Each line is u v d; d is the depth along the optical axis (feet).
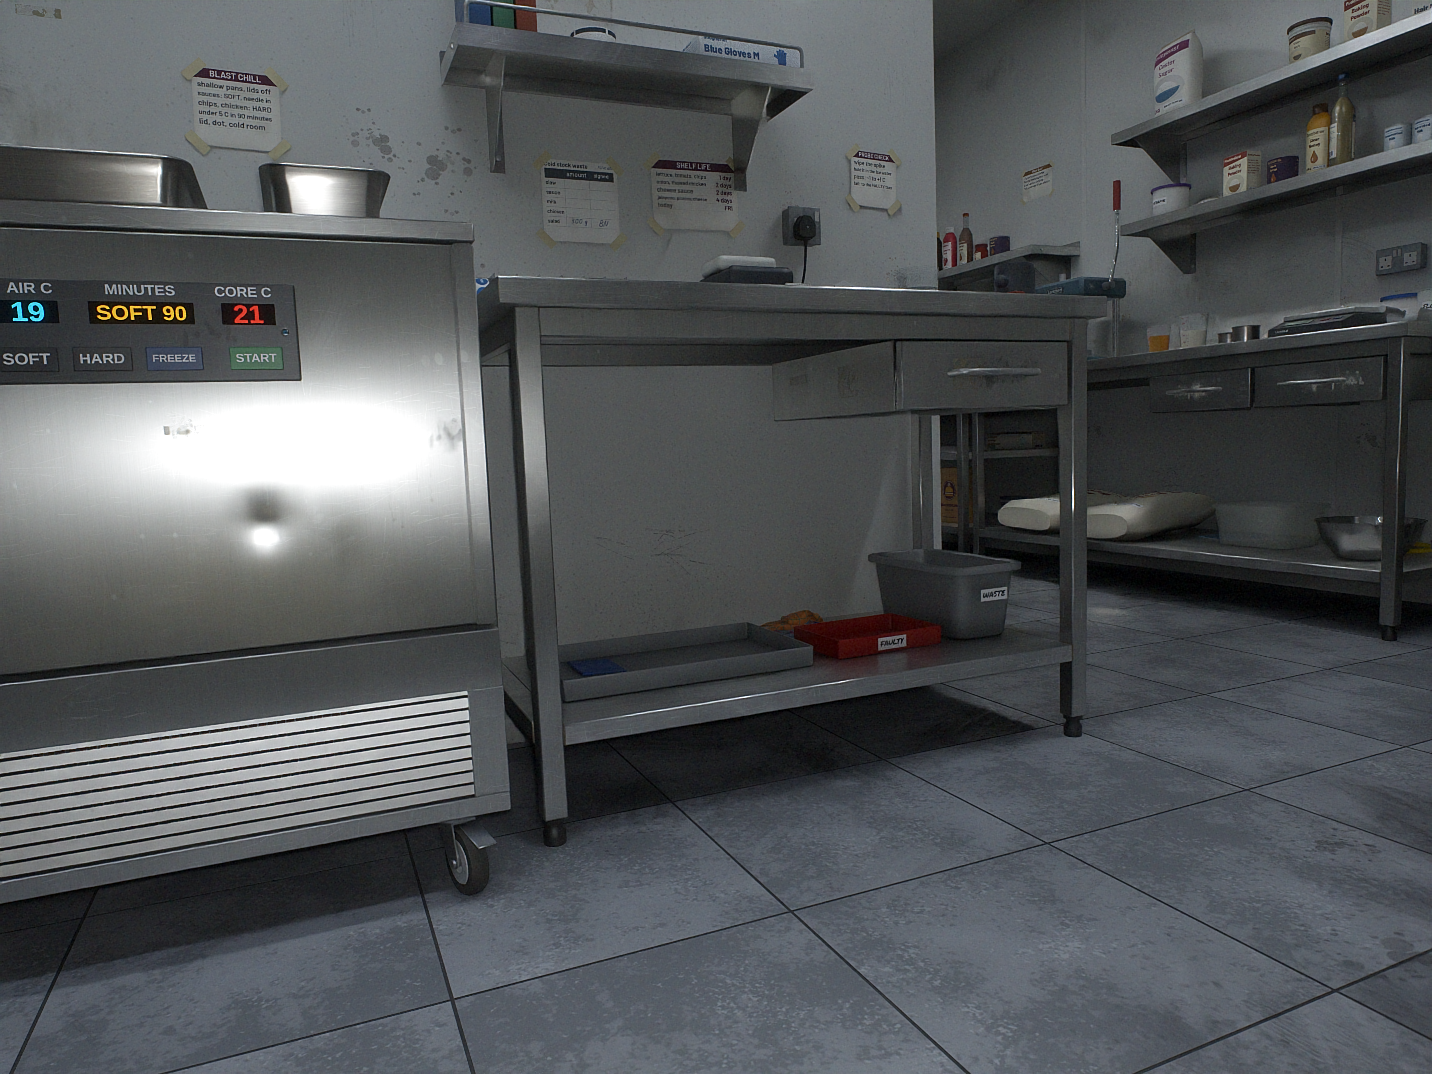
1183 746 6.185
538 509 4.830
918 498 7.835
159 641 3.815
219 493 3.860
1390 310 8.730
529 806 5.604
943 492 15.408
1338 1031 3.231
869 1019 3.420
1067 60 14.688
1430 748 5.945
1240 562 10.193
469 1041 3.381
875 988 3.619
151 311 3.681
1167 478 13.612
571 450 6.831
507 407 6.623
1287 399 9.560
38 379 3.553
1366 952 3.704
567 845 5.032
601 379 6.878
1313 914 4.009
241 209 5.864
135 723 3.803
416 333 4.118
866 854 4.781
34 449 3.594
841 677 5.737
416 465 4.164
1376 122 10.615
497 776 4.418
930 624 6.629
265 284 3.838
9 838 3.669
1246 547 10.912
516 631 6.775
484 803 4.404
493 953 3.973
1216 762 5.867
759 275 6.411
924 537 7.855
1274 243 11.846
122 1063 3.319
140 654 3.791
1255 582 12.369
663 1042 3.335
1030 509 13.205
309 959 3.976
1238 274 12.334
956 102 17.156
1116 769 5.821
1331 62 10.457
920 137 7.799
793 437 7.547
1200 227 12.785
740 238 7.227
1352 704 6.932
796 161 7.364
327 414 4.001
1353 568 9.086
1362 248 10.871
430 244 4.116
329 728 4.653
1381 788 5.339
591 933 4.108
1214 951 3.763
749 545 7.467
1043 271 14.873
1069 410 6.227
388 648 4.176
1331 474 11.408
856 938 3.981
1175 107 12.200
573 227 6.690
